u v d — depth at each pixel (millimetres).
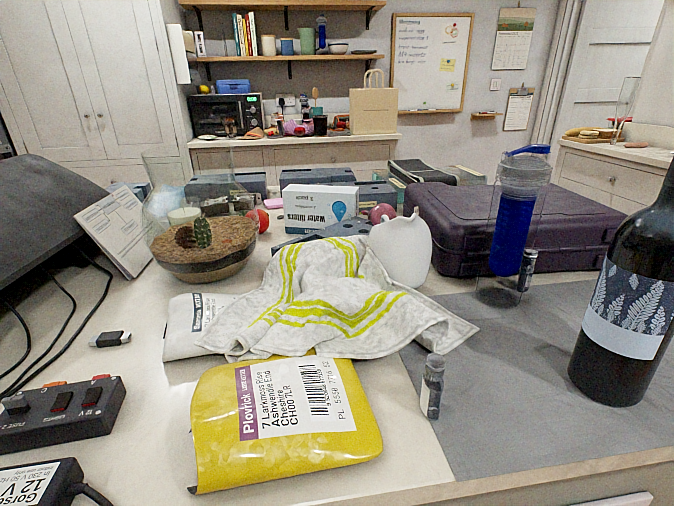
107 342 517
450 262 655
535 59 2958
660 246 327
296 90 2796
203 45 2422
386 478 342
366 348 472
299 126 2434
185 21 2505
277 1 2352
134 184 1133
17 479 316
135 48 2043
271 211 1049
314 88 2620
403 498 340
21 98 2059
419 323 458
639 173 1688
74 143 2203
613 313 372
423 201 768
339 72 2786
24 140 2151
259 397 371
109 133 2201
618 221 647
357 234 729
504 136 3203
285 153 2425
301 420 355
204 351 478
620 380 388
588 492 439
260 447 330
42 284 690
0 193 577
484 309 584
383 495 333
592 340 399
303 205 851
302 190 843
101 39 2002
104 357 501
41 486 310
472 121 3103
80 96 2096
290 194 846
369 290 509
